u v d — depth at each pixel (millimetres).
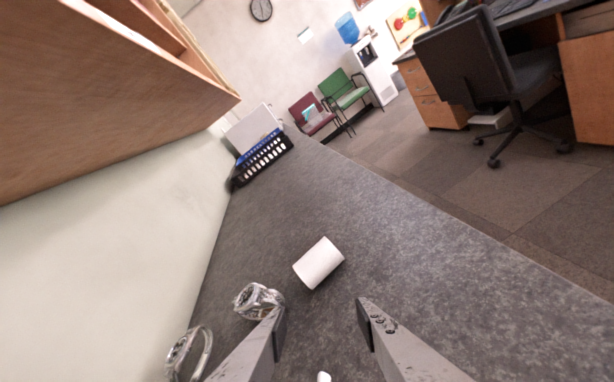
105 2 384
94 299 342
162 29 562
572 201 1071
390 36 3769
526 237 1074
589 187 1072
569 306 159
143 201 570
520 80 1186
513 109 1409
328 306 281
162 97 390
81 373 279
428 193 1671
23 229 324
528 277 185
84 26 156
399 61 1960
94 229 414
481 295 195
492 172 1469
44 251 328
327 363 230
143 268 447
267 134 1579
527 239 1065
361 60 3549
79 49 170
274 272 404
